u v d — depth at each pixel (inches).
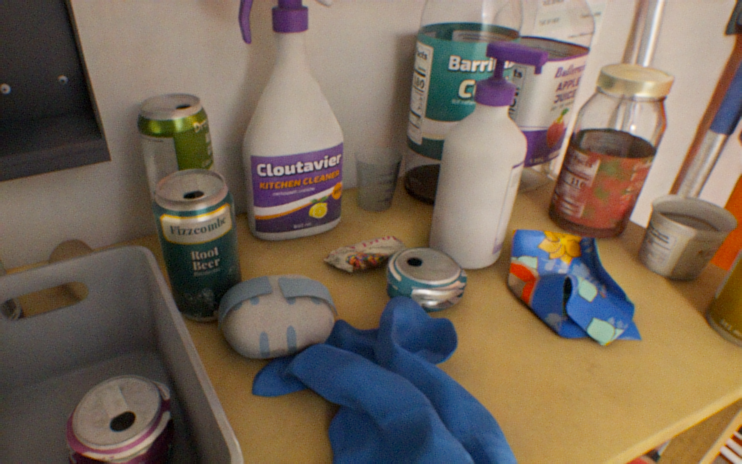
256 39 20.30
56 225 21.07
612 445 13.25
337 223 22.35
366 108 24.13
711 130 34.67
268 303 15.06
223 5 19.11
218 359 16.20
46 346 14.83
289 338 14.97
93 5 17.39
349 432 13.65
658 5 26.17
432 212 23.34
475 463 11.39
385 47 22.80
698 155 36.01
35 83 17.81
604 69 18.85
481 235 18.63
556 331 16.57
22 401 14.82
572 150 20.29
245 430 13.99
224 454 9.46
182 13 18.68
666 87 17.73
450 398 12.48
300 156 19.53
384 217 23.08
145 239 22.08
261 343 14.89
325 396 13.50
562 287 16.06
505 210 18.23
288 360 15.64
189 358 10.88
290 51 17.81
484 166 17.04
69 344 15.14
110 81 18.94
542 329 16.91
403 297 16.18
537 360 15.79
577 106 29.93
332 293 18.75
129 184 21.42
